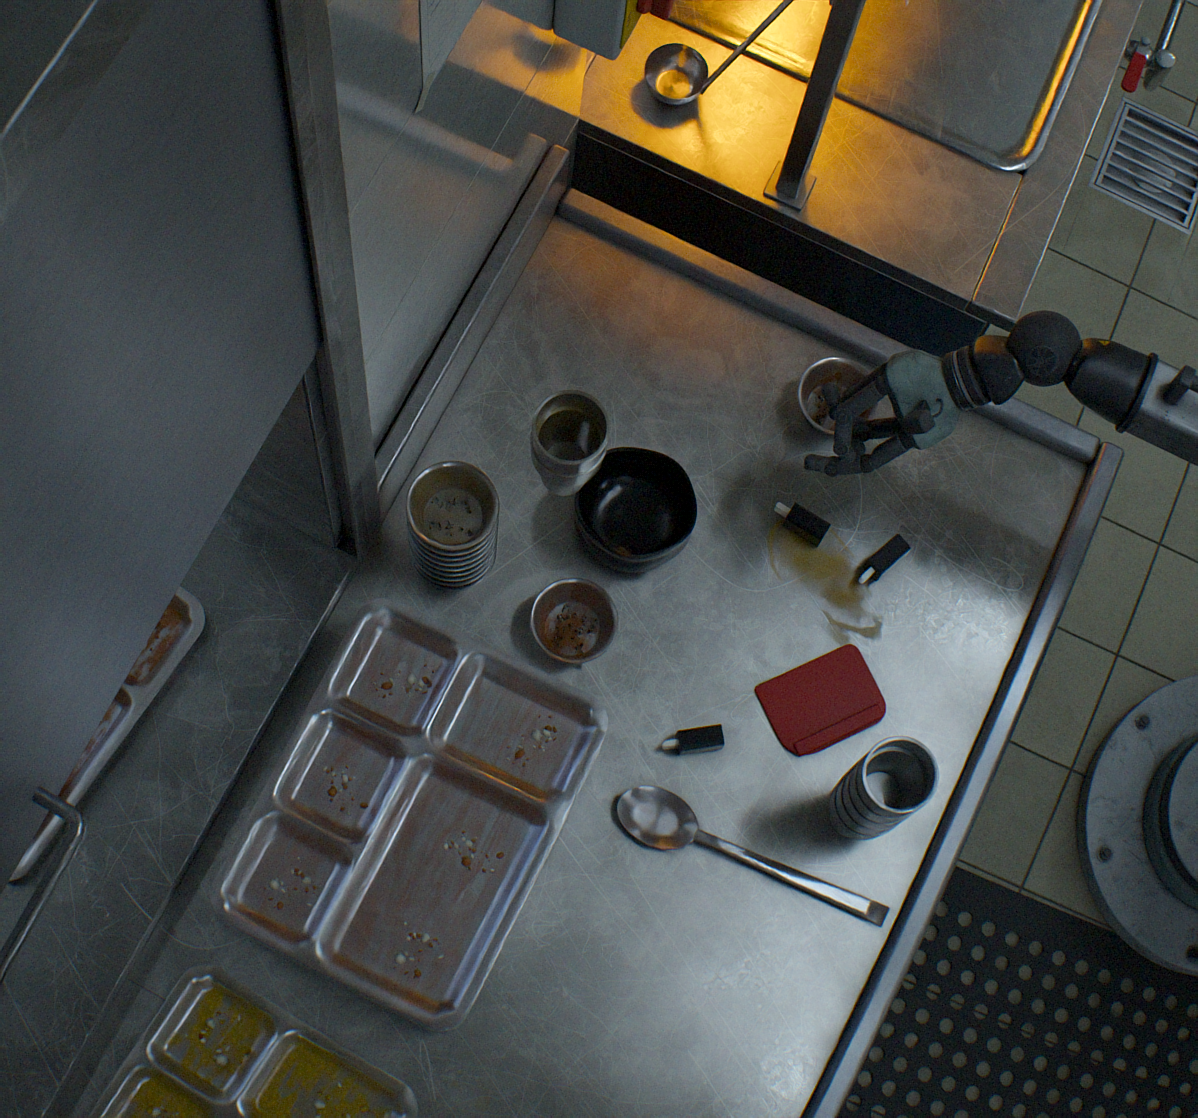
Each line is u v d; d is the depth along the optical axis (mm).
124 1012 1808
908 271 2178
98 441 1115
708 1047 1814
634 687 1980
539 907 1875
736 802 1928
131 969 1829
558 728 1869
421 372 2035
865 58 2295
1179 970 2652
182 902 1862
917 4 2332
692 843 1908
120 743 1890
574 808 1921
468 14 1574
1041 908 2716
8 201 811
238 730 1921
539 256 2193
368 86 1404
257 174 1181
